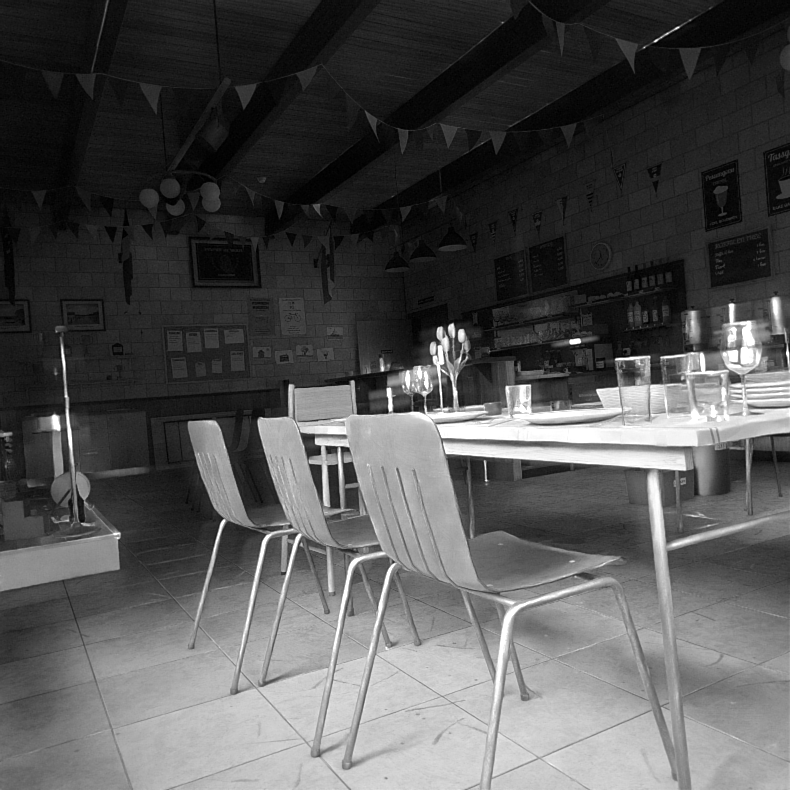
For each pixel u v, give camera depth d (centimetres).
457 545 126.2
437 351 245.2
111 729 185.1
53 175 830.9
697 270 699.7
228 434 1040.7
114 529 385.2
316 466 860.8
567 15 499.0
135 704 199.4
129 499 677.1
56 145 740.6
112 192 911.9
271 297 1090.0
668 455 124.7
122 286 982.0
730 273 667.3
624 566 303.1
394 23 549.2
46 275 934.9
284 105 605.9
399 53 598.4
